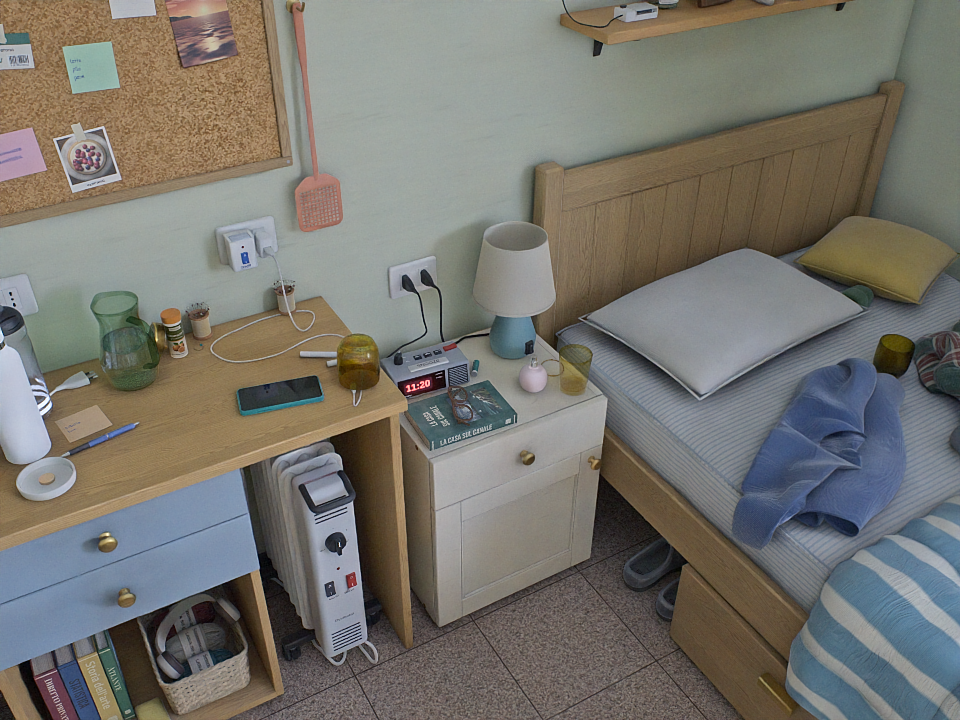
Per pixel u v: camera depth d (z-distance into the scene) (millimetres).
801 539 1715
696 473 1908
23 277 1614
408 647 2123
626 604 2234
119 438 1575
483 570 2118
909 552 1596
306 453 1845
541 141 2050
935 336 2174
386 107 1812
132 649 2067
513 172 2055
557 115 2035
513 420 1933
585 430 2029
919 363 2141
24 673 1806
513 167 2048
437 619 2128
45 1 1409
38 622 1532
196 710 1942
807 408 1905
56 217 1597
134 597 1578
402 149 1880
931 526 1651
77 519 1437
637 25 1833
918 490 1805
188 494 1554
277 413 1632
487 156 1997
